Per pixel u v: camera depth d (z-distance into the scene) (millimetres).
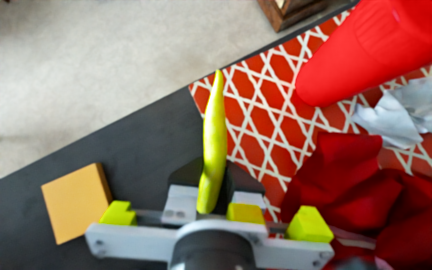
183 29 1058
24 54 1120
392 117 172
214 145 159
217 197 180
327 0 923
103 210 196
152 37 1067
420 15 82
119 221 112
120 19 1096
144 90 1035
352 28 110
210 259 82
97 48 1087
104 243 104
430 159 186
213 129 158
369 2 98
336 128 196
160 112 214
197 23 1055
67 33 1114
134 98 1035
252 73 210
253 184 137
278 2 889
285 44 210
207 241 90
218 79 164
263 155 199
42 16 1140
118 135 215
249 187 132
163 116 213
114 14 1103
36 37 1127
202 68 1023
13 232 212
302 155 196
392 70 107
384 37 94
